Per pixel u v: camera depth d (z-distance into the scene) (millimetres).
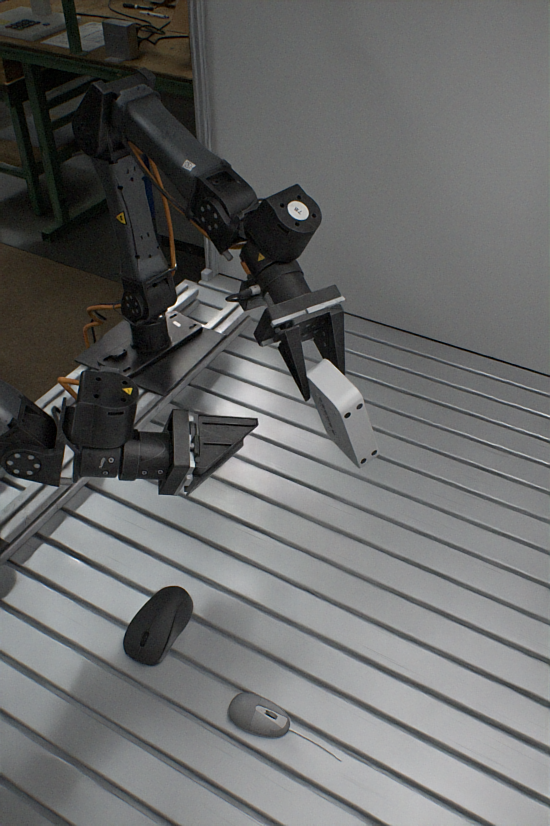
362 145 1235
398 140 1199
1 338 2841
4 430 798
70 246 3349
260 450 1184
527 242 1189
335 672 905
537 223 1163
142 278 1167
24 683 900
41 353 2769
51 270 3193
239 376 1320
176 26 2216
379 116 1191
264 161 1351
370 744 841
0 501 1113
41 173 3521
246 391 1290
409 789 805
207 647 932
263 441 1199
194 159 955
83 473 851
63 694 902
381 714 872
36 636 947
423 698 880
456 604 973
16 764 830
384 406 1259
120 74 2493
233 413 1249
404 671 905
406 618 959
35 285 3109
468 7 1034
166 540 1056
